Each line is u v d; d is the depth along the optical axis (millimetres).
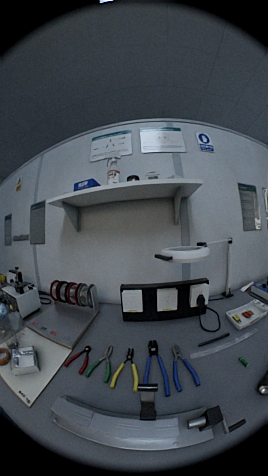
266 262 585
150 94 1063
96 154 703
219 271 631
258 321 271
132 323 492
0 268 836
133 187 498
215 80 609
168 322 475
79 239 711
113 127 701
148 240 673
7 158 1317
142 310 467
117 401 137
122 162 691
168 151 660
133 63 589
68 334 351
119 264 687
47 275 739
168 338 374
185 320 466
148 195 614
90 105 1130
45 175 751
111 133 696
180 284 488
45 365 183
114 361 277
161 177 669
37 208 749
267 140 1142
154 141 668
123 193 561
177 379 187
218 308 484
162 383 190
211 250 639
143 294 502
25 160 1715
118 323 492
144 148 674
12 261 795
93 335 397
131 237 682
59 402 72
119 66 615
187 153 654
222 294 598
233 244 623
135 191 547
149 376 219
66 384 152
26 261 766
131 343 365
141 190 539
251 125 1054
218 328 345
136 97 1114
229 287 568
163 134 663
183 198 655
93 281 701
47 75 405
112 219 692
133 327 463
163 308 457
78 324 428
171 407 112
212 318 426
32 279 759
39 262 747
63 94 792
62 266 724
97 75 686
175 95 1038
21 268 776
